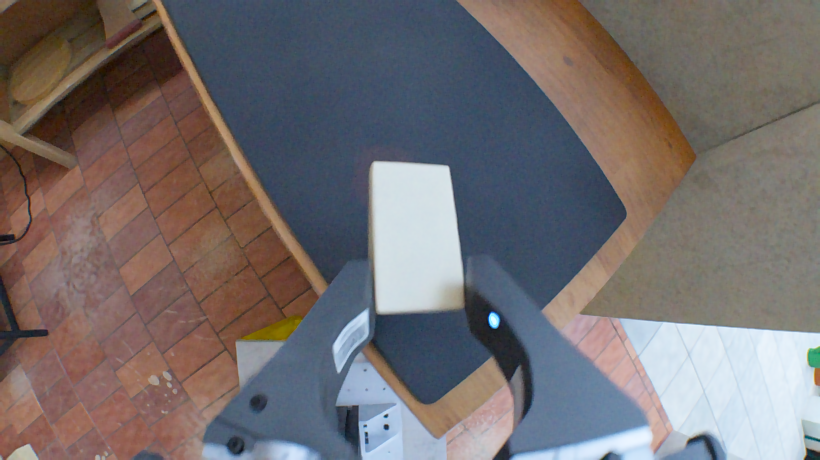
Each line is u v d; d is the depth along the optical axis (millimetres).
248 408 72
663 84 342
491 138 244
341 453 64
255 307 915
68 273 806
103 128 908
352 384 477
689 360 1135
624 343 1087
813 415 1198
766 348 1263
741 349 1215
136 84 953
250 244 943
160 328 847
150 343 833
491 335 109
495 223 233
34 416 677
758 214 255
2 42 529
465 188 233
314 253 210
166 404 806
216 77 218
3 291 643
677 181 282
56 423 696
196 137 967
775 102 220
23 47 598
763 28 191
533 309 99
